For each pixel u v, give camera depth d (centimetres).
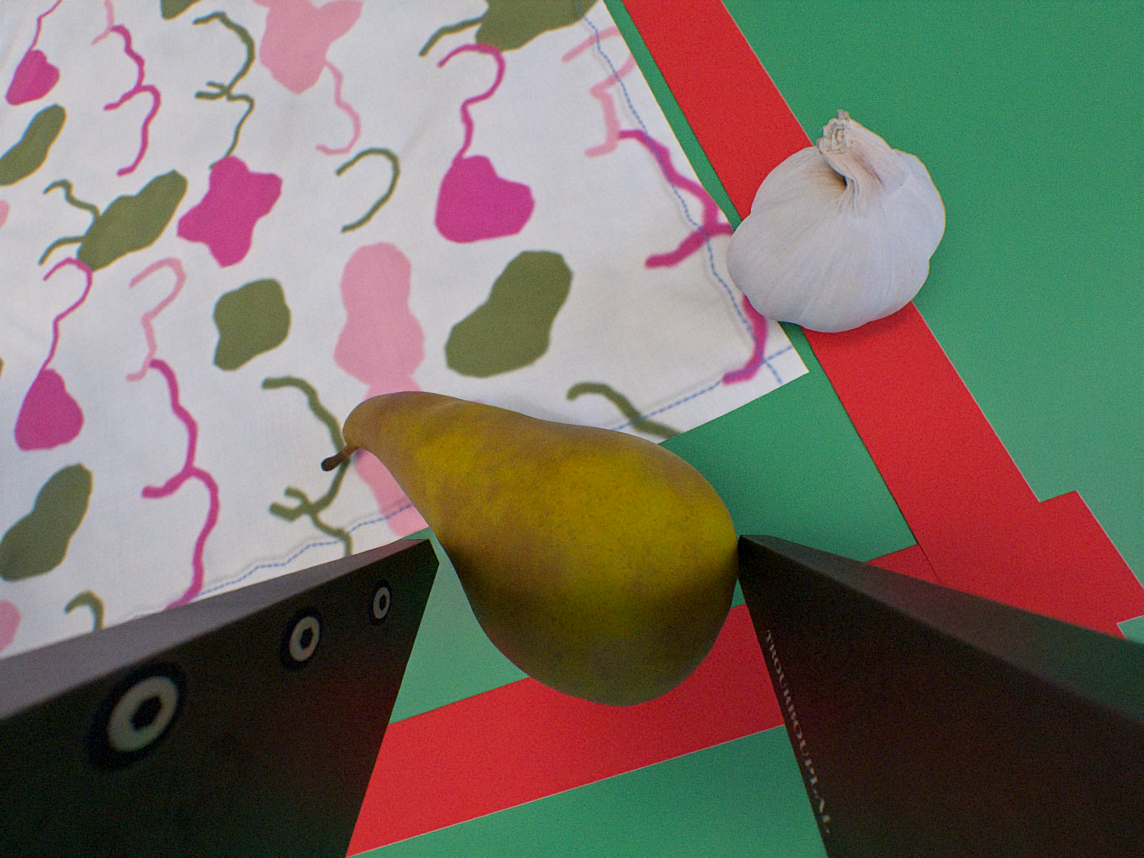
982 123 13.6
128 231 20.7
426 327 16.2
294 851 5.6
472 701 13.3
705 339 13.9
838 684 5.8
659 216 15.0
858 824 5.4
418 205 17.4
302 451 16.3
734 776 11.6
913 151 13.8
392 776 13.4
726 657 12.1
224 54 21.8
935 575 11.5
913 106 14.1
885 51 14.7
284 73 20.6
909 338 12.8
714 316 14.0
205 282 19.0
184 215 20.1
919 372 12.5
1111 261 12.1
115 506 17.6
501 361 15.3
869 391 12.7
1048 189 12.8
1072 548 11.0
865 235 9.6
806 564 6.7
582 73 17.0
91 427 18.7
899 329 12.9
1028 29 13.8
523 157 16.8
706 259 14.2
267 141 19.9
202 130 21.0
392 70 19.2
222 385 17.7
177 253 19.7
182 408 17.9
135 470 17.7
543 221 16.1
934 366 12.5
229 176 20.0
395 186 17.8
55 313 20.6
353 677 7.0
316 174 18.9
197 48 22.3
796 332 13.5
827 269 10.1
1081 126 12.9
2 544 18.4
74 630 16.8
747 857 11.2
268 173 19.5
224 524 16.3
